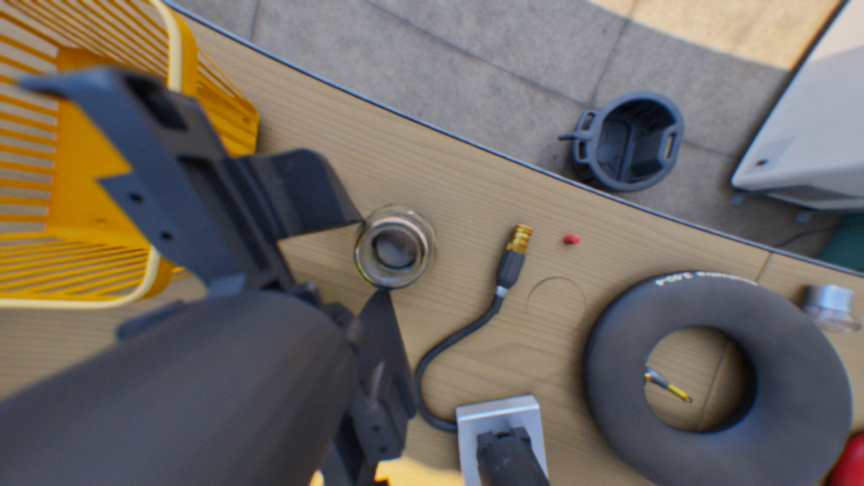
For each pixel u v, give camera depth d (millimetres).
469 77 1095
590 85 1156
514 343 243
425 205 223
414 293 228
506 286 219
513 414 231
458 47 1081
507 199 231
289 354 51
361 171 215
